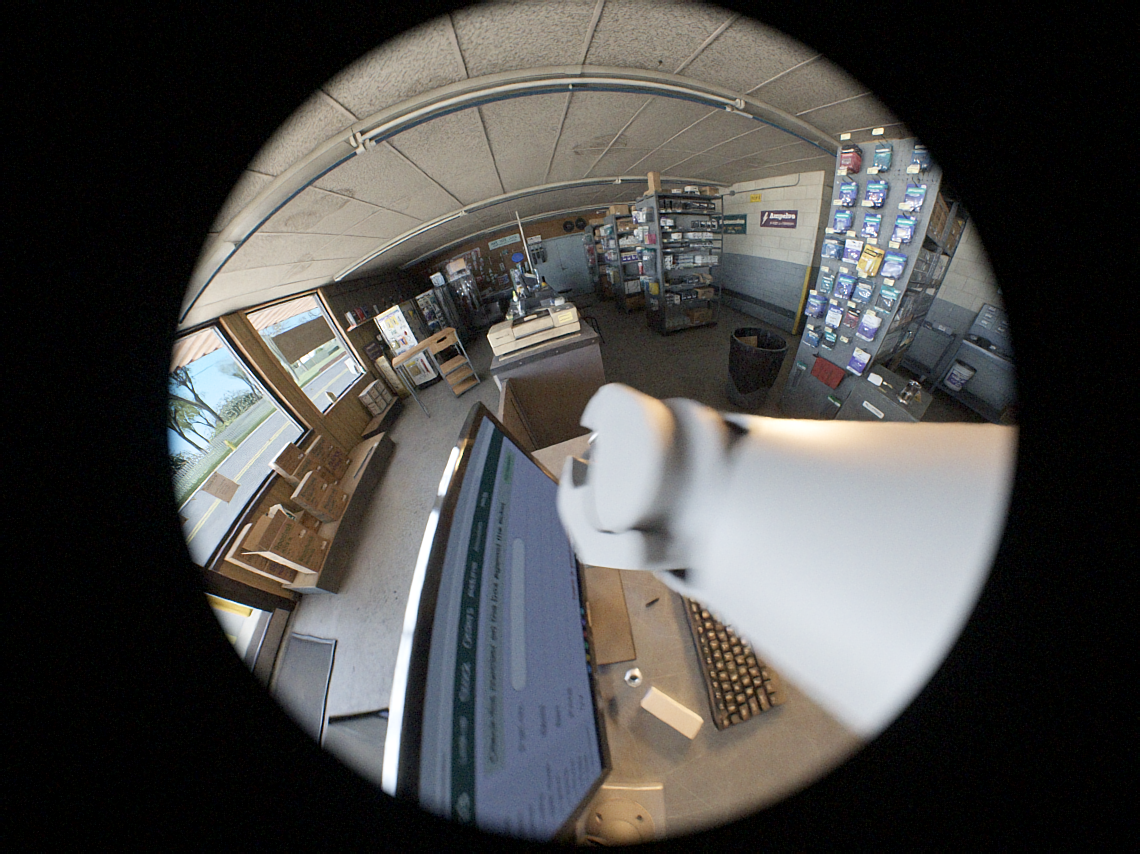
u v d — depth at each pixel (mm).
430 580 125
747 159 1569
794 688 165
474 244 5152
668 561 54
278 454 1169
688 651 271
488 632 143
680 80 536
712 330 3471
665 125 1067
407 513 1719
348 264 1942
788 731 119
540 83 500
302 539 981
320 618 863
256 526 721
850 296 879
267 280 879
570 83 548
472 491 218
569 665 197
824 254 889
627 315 4606
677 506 62
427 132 643
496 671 123
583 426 1807
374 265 2687
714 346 3035
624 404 91
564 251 6147
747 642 243
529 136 1058
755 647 233
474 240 4816
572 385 1544
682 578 65
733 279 3898
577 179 2332
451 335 2801
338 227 1046
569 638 229
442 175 1200
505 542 229
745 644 244
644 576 398
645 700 211
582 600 309
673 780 112
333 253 1394
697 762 126
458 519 184
